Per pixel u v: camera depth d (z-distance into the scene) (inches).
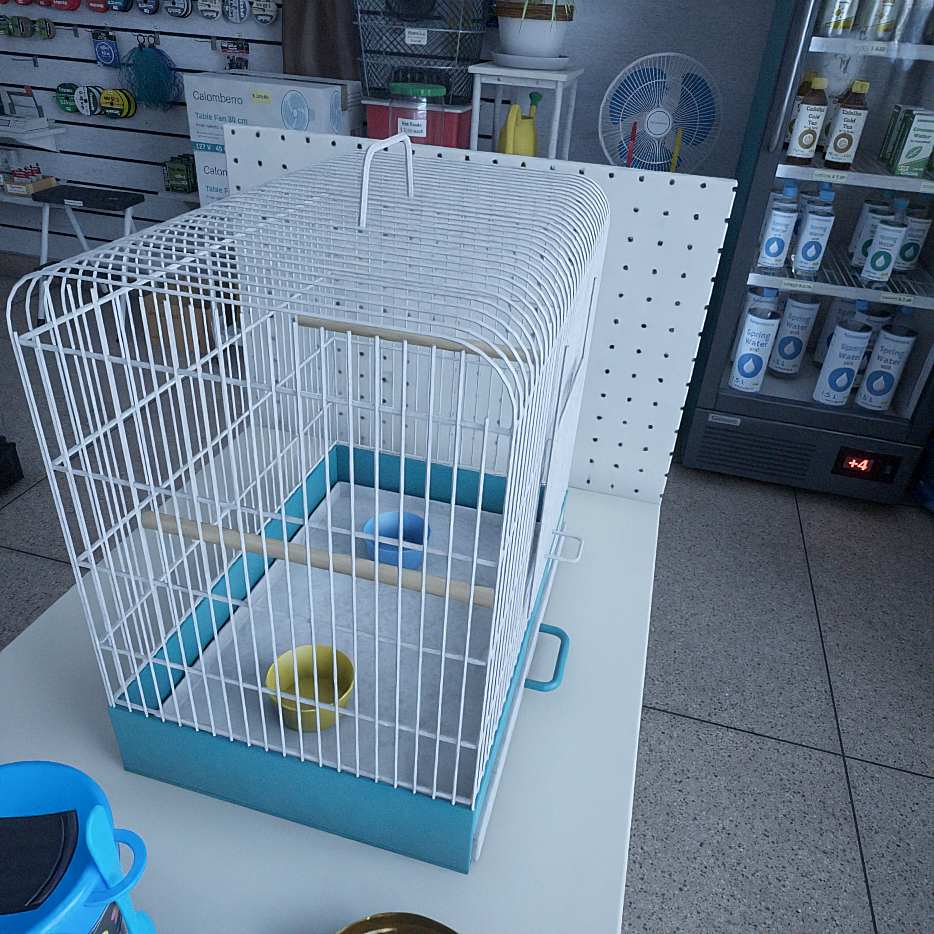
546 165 25.83
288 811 18.17
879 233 75.07
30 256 129.83
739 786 53.83
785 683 62.42
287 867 17.42
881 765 56.06
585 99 95.20
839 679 63.16
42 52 110.27
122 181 117.20
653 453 30.13
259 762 17.47
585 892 17.34
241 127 28.00
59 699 21.03
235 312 114.47
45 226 110.78
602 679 22.85
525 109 97.62
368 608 24.39
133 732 18.26
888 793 54.08
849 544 79.57
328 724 20.19
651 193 25.38
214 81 88.09
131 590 24.90
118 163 115.86
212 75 89.93
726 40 88.24
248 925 16.30
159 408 13.04
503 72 80.02
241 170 28.83
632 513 30.43
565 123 91.45
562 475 20.77
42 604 64.99
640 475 30.78
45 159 118.86
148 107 110.14
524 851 18.09
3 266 131.84
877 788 54.37
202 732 17.59
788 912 46.45
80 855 13.20
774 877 48.29
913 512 85.56
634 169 25.32
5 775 14.36
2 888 12.91
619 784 19.80
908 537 81.31
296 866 17.45
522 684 21.07
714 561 75.72
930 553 79.08
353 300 12.00
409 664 22.46
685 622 67.92
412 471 28.59
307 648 21.31
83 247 117.53
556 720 21.44
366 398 32.44
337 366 32.03
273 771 17.50
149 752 18.51
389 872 17.46
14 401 94.79
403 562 25.49
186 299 119.70
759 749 56.65
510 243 15.34
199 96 89.50
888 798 53.73
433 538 27.72
